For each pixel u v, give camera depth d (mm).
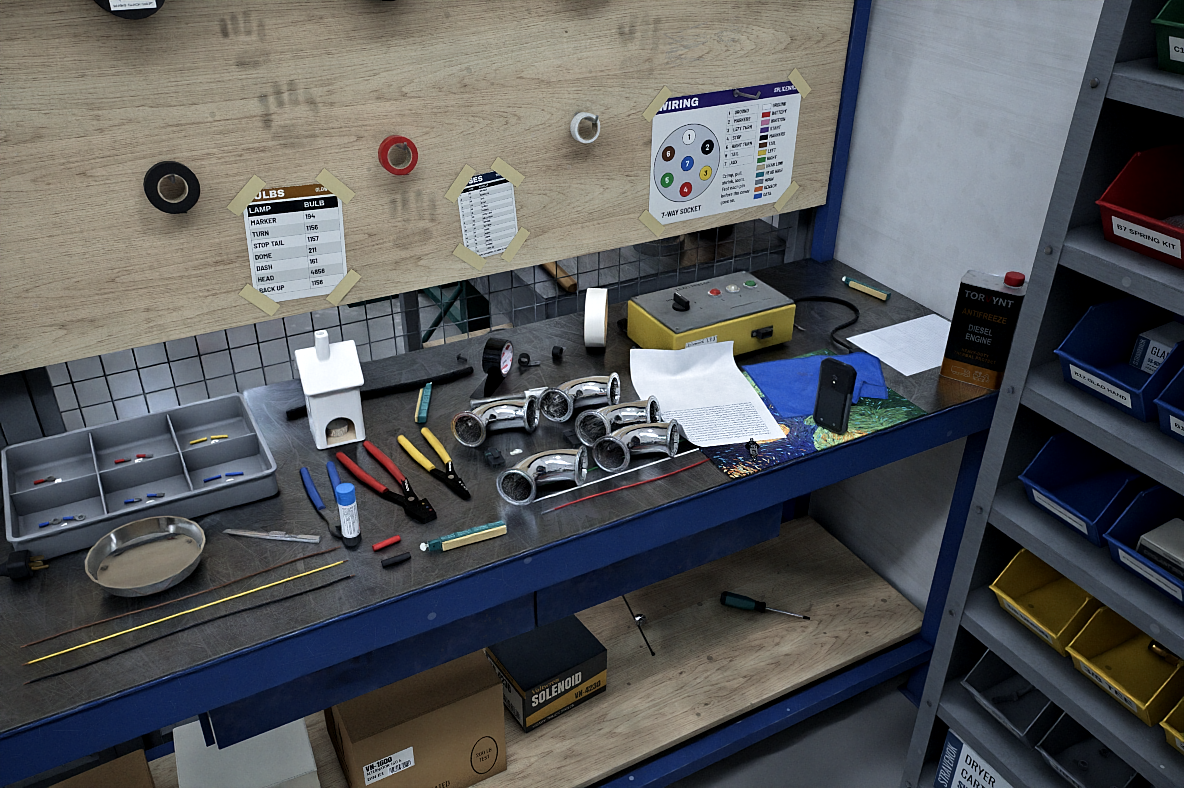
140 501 1497
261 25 1493
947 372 1839
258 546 1414
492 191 1805
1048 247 1434
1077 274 1530
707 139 1985
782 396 1772
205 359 3712
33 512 1470
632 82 1844
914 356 1912
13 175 1428
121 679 1203
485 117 1734
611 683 2116
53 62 1388
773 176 2114
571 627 2089
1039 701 1909
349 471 1571
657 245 2303
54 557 1388
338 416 1603
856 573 2423
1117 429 1437
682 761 1971
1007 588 1778
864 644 2221
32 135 1416
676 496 1523
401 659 1500
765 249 2368
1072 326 1590
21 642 1254
